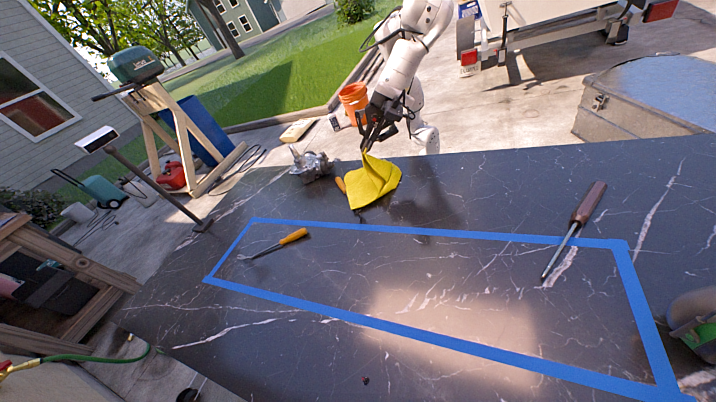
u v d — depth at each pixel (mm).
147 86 2526
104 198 3343
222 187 2775
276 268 632
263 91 5401
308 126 3052
